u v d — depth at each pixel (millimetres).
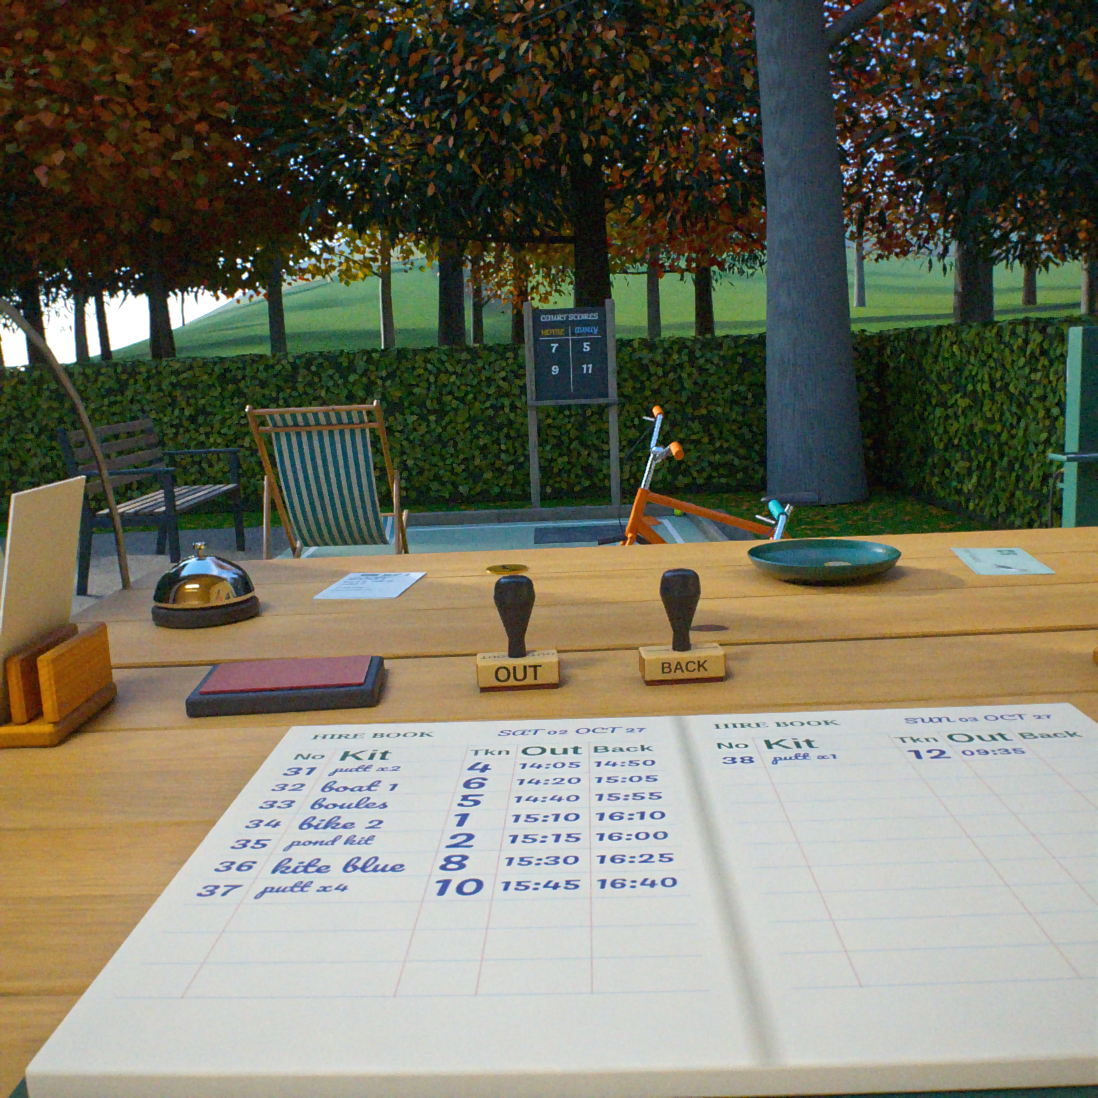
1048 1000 299
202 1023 305
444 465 8609
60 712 589
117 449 6065
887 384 8502
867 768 473
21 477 8623
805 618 801
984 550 1030
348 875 393
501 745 521
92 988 324
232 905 374
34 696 597
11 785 531
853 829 414
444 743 527
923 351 7585
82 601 5505
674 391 8534
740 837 412
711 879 380
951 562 982
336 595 940
